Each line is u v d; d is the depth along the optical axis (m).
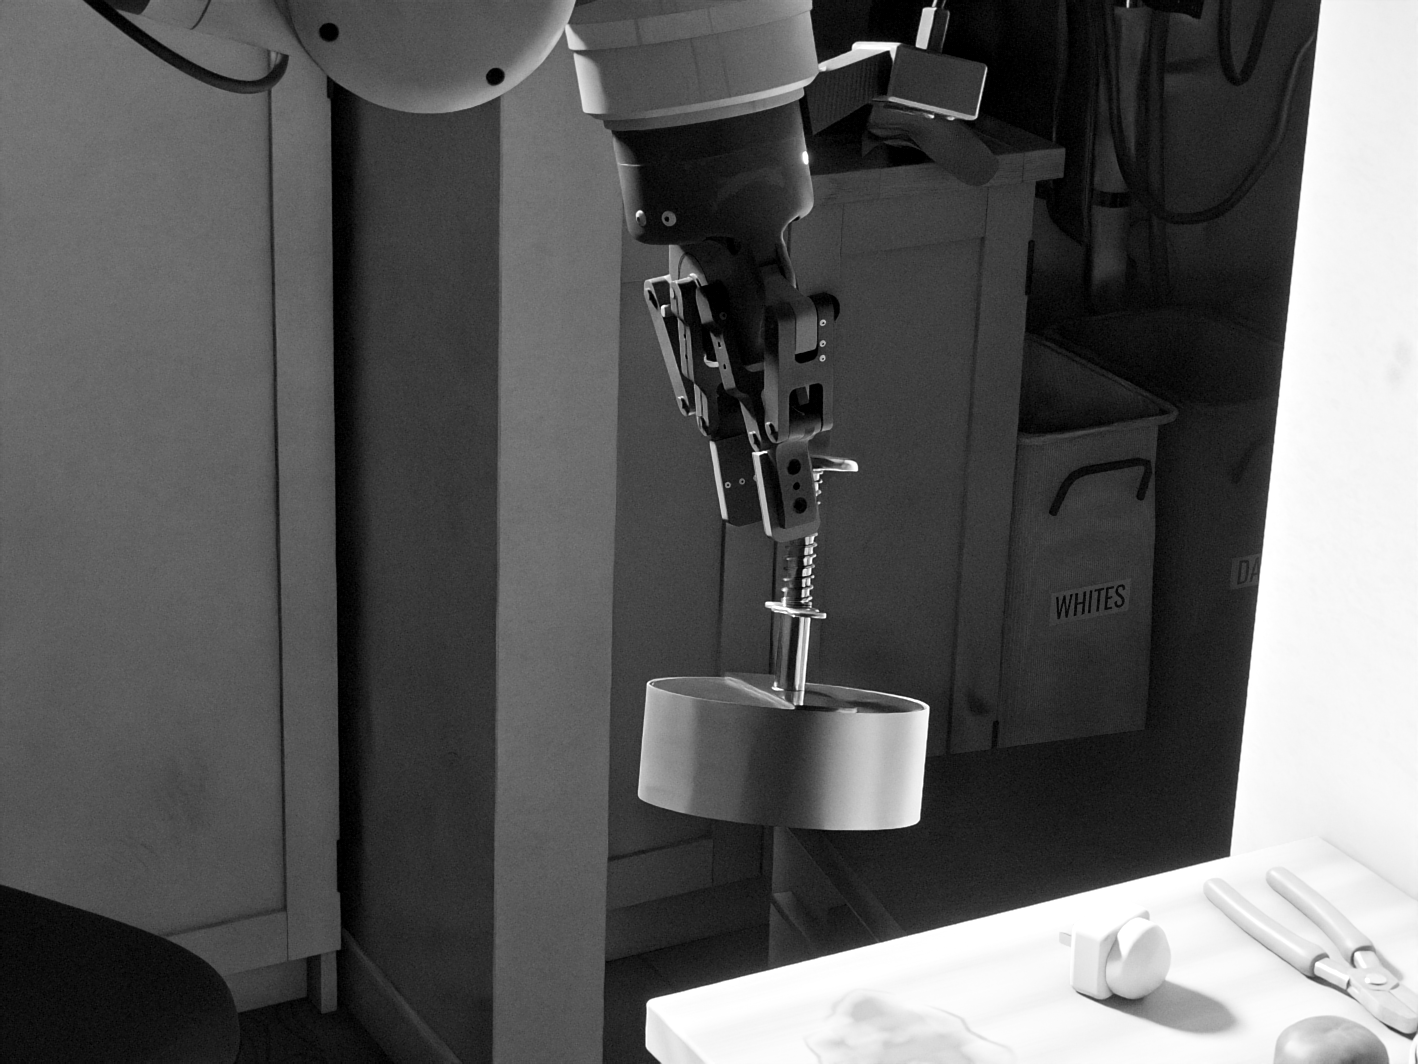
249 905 3.240
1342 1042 1.513
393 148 2.906
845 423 3.296
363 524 3.121
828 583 3.358
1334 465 1.769
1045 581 3.538
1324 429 1.772
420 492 2.976
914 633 3.439
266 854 3.229
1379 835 1.784
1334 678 1.798
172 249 2.947
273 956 3.267
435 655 3.005
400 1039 3.231
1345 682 1.790
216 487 3.056
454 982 3.092
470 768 2.971
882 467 3.339
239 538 3.087
